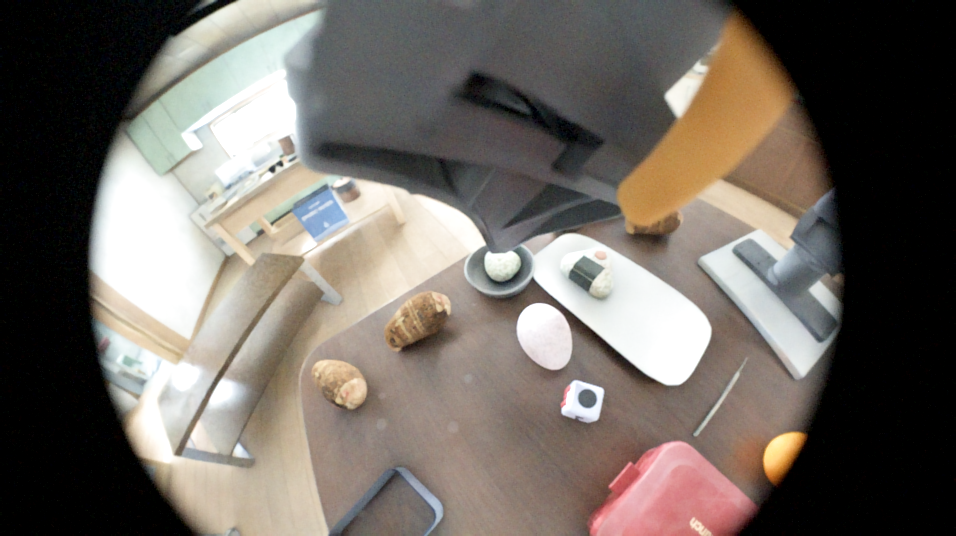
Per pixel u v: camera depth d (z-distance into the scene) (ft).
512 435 0.683
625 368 0.731
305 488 2.310
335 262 5.887
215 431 2.522
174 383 2.307
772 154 3.176
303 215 4.855
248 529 1.784
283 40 5.617
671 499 0.327
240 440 2.862
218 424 2.615
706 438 0.477
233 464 2.239
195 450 1.760
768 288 0.660
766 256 0.729
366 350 1.035
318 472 0.671
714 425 0.490
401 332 0.914
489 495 0.565
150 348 3.514
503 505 0.537
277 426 3.030
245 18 4.018
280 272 3.612
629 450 0.550
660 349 0.704
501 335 0.951
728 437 0.445
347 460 0.700
